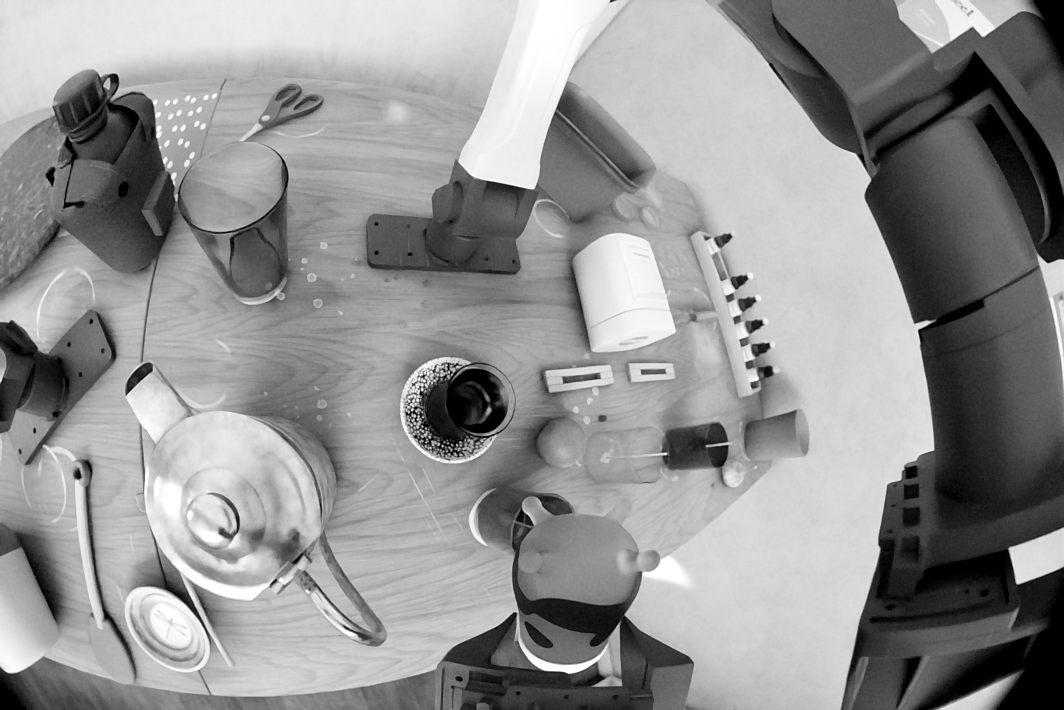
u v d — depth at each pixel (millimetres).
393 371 356
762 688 500
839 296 555
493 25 1050
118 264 198
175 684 110
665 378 545
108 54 437
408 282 396
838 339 560
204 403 250
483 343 417
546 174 529
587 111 504
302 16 794
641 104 1011
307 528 137
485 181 283
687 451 456
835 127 83
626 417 487
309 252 348
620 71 1066
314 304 335
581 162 478
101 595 109
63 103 66
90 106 91
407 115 479
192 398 245
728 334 692
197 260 279
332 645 224
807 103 84
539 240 516
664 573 951
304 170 371
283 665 189
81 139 101
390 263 381
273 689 170
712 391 620
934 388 51
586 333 500
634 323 412
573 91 491
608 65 1113
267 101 368
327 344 330
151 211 204
